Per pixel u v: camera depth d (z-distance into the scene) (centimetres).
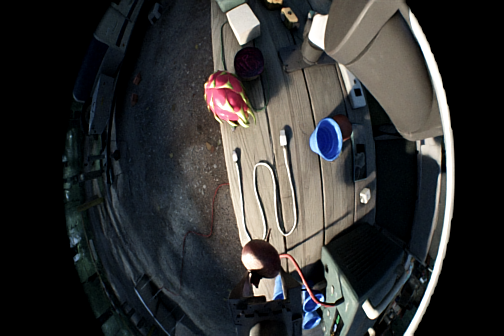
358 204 34.0
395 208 66.1
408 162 47.1
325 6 27.0
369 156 32.4
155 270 133.7
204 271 127.0
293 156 33.4
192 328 145.8
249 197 34.6
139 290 94.4
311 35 17.2
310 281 36.1
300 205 34.5
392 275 12.9
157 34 99.3
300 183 34.0
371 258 19.7
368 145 32.1
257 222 35.2
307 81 31.3
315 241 35.4
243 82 31.9
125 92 108.4
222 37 30.4
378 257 18.2
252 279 20.9
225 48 30.9
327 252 30.6
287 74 31.3
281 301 13.2
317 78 31.1
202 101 110.1
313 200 34.3
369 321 14.6
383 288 13.2
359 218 34.5
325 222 34.9
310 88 31.5
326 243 35.5
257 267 20.2
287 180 34.0
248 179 34.2
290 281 16.6
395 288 9.0
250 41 30.5
